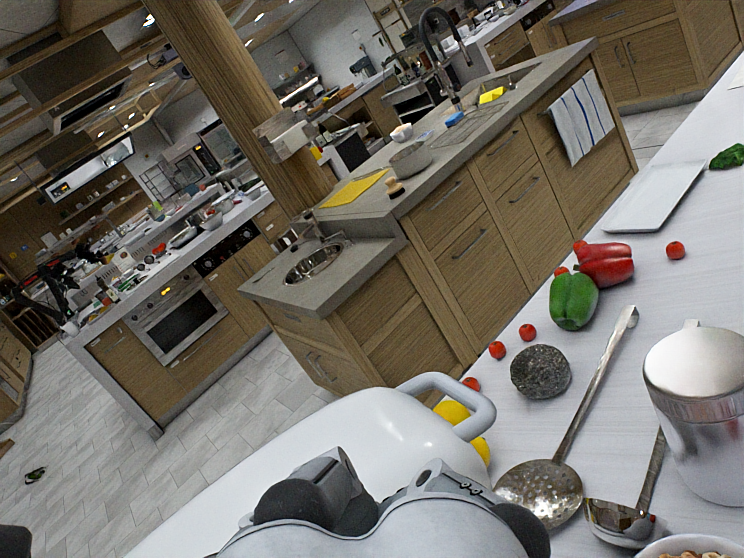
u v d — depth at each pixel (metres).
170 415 3.727
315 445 0.351
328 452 0.172
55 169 6.176
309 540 0.105
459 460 0.318
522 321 0.949
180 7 2.341
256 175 8.961
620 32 3.479
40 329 9.247
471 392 0.372
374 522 0.178
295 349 2.635
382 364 2.057
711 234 0.860
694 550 0.447
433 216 2.127
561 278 0.853
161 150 10.690
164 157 10.022
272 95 2.627
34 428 5.491
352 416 0.367
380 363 2.051
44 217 9.643
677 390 0.463
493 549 0.100
